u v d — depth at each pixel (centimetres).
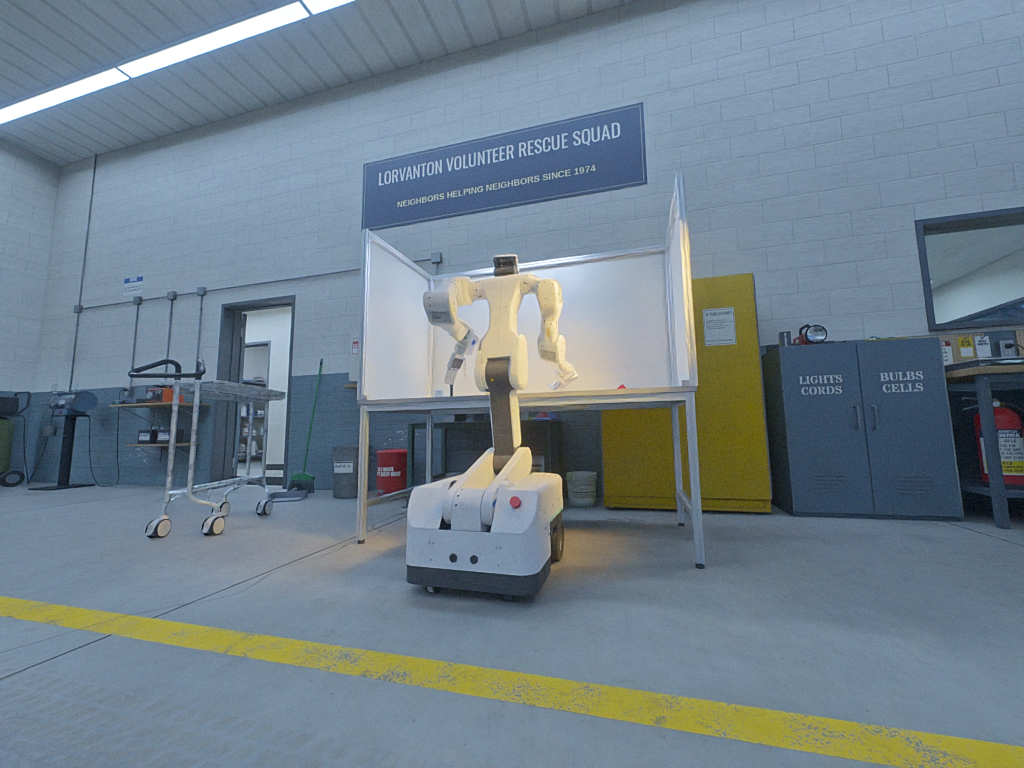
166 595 141.7
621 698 83.6
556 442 334.3
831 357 245.9
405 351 255.3
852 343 243.8
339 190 423.0
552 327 182.8
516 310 184.2
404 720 78.5
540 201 360.1
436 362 283.0
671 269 240.5
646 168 337.6
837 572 151.5
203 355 450.2
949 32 289.4
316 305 415.4
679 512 225.5
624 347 247.8
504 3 356.1
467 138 387.8
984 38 283.3
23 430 513.6
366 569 164.5
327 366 403.8
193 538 218.4
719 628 111.6
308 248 426.0
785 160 309.7
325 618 122.0
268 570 165.5
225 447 442.2
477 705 82.4
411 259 390.5
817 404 245.3
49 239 544.6
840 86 304.8
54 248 542.9
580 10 363.3
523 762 68.2
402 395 249.8
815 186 302.3
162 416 457.2
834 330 289.2
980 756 67.6
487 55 391.5
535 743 72.2
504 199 369.9
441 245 383.2
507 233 366.0
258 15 357.7
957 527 211.7
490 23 373.4
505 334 175.1
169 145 502.2
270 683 90.9
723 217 317.5
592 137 353.3
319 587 146.4
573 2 356.3
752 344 256.4
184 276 471.2
